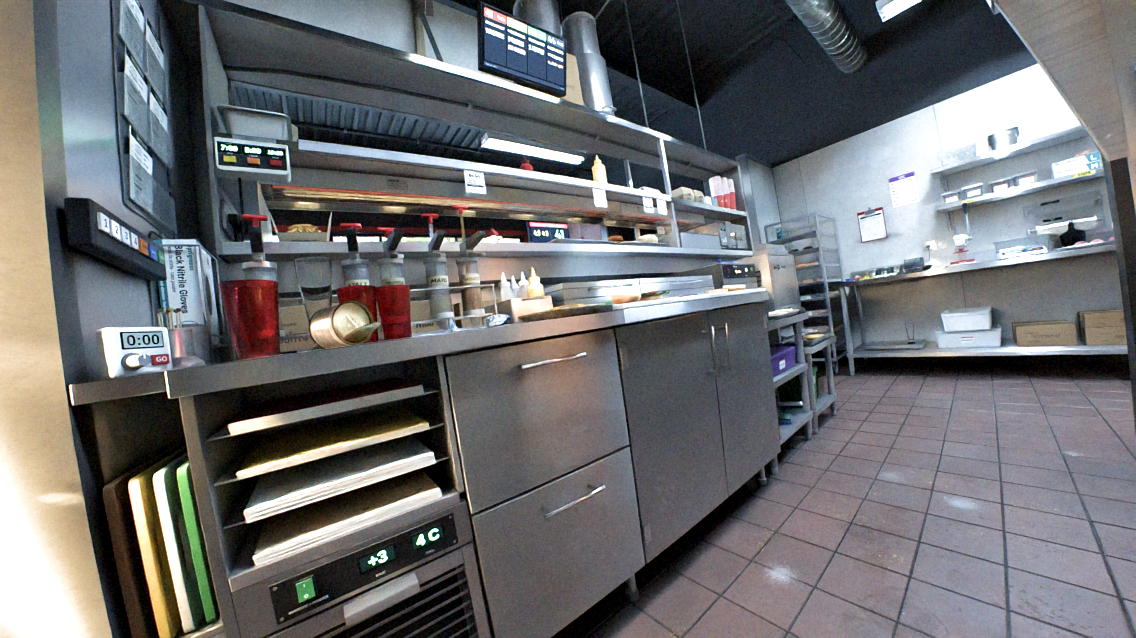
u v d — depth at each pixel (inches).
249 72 43.21
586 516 34.13
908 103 118.67
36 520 14.69
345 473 23.95
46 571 14.70
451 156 222.60
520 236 321.90
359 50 43.51
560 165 241.52
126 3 24.07
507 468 29.57
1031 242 99.62
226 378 18.37
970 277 111.98
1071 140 90.58
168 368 19.83
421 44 59.13
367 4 54.50
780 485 61.23
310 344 39.22
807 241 153.27
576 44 72.27
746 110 166.44
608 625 37.70
